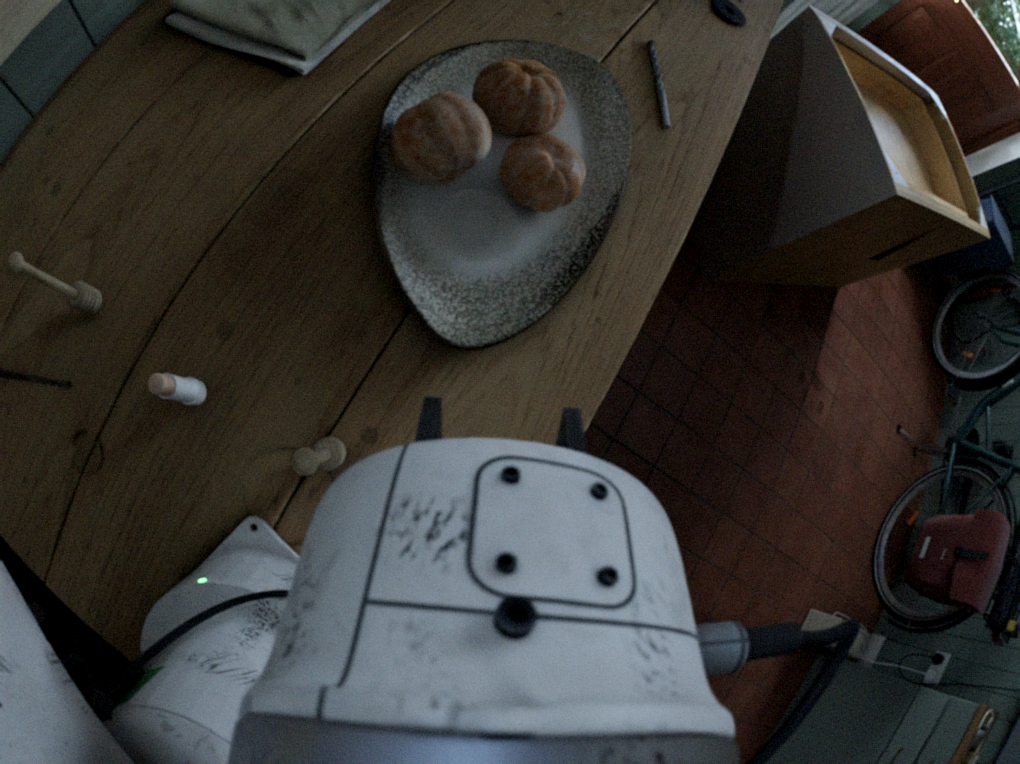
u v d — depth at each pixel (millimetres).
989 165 1255
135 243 279
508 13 372
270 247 306
